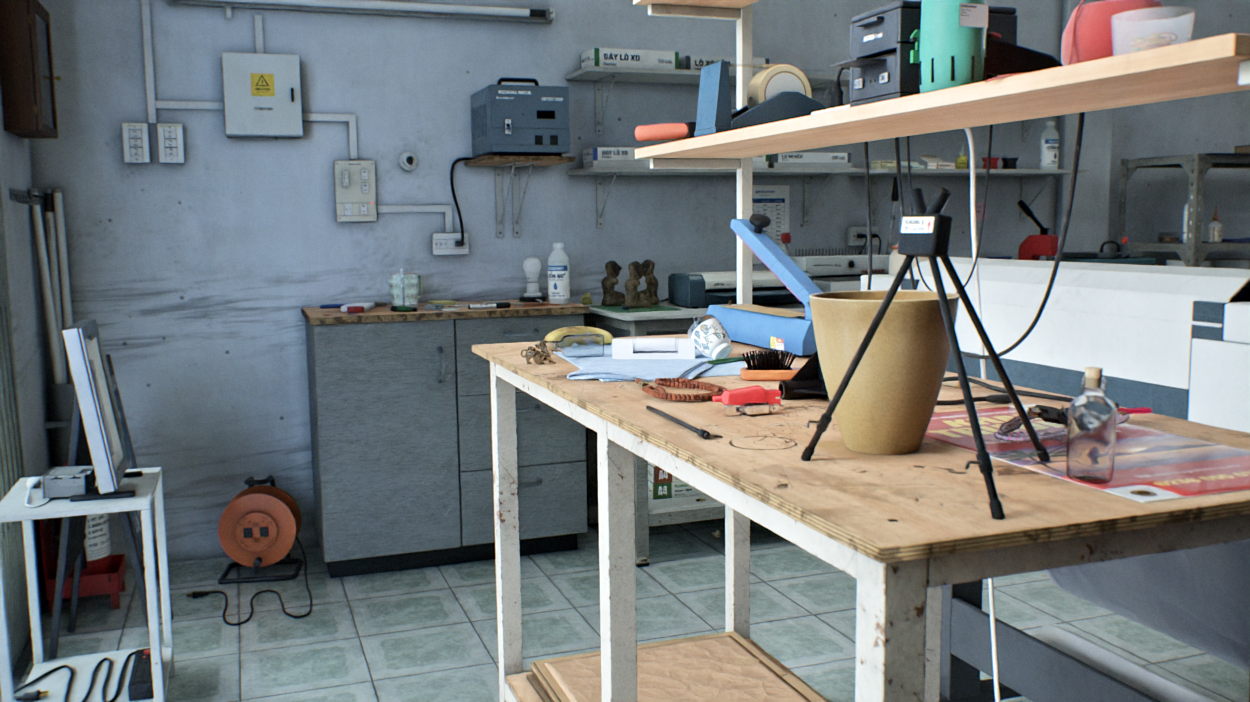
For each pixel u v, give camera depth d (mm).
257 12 3467
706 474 1147
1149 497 906
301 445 3656
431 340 3340
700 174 3968
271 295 3573
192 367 3515
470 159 3735
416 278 3540
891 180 4313
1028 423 1030
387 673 2653
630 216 3962
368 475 3319
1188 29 4733
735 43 4028
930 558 846
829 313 1067
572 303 3611
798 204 4186
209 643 2859
